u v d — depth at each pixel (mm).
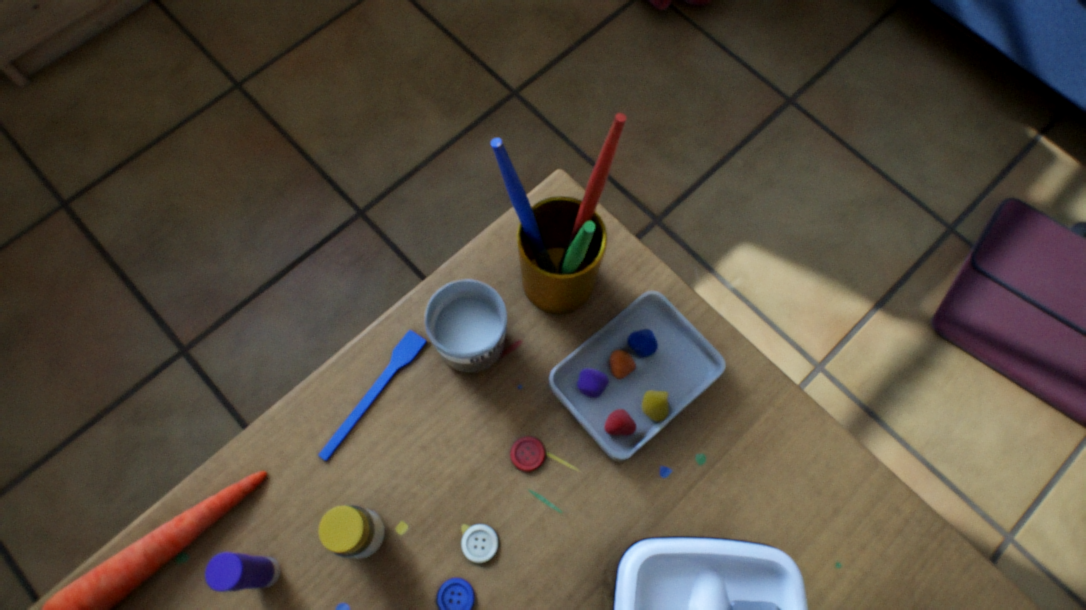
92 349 1115
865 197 1224
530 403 587
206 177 1221
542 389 591
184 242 1179
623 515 558
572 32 1334
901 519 559
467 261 629
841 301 1158
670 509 560
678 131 1264
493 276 625
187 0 1349
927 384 1113
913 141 1263
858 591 541
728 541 419
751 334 1138
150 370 1105
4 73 1288
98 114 1261
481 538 548
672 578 415
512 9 1351
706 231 1198
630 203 1214
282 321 1135
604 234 545
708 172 1239
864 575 545
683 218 1206
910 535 555
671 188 1225
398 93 1284
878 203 1220
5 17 1155
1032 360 1102
